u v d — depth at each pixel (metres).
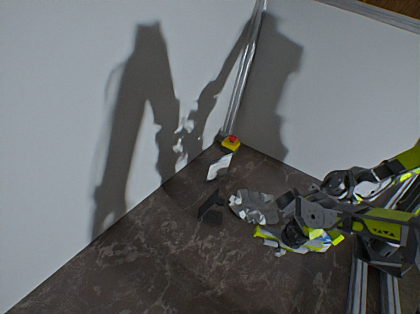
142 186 0.809
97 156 0.557
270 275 0.704
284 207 0.571
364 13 0.761
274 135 1.195
